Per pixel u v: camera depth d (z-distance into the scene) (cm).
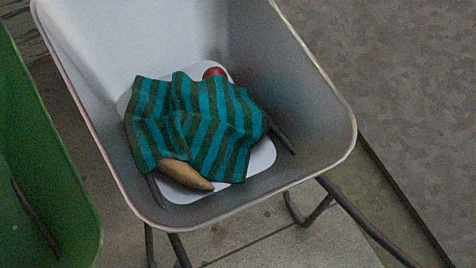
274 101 227.8
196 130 220.0
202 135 219.6
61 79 279.9
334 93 208.7
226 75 233.5
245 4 232.5
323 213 253.6
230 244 247.9
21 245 211.4
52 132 202.0
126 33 236.7
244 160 224.9
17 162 221.5
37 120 207.9
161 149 225.4
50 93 276.8
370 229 203.8
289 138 224.8
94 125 203.9
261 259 245.3
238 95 231.9
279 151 226.1
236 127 223.0
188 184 217.8
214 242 248.2
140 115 231.4
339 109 207.7
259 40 229.6
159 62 240.2
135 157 222.2
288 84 222.2
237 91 233.5
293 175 203.6
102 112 222.4
